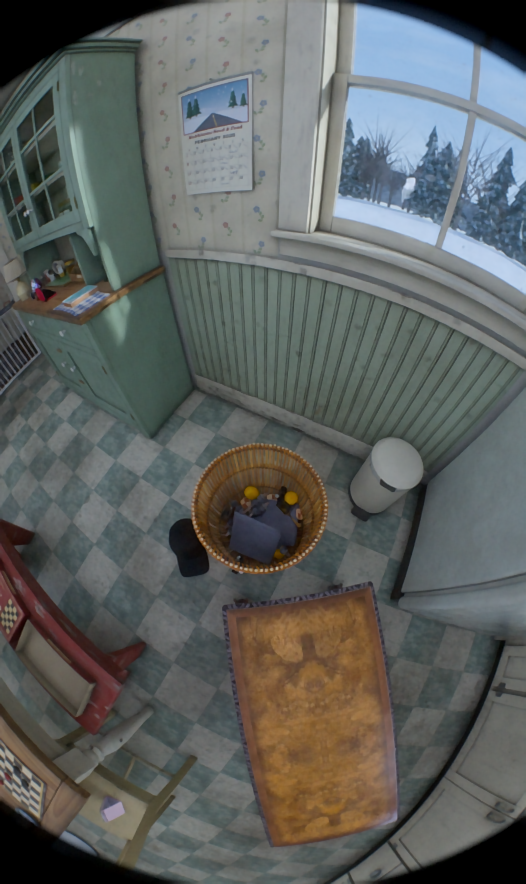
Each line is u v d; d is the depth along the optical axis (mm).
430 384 856
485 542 566
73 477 1291
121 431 1480
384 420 1122
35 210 510
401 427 1099
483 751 304
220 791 434
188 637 908
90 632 848
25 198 439
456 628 894
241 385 1431
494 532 545
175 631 917
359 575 1082
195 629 932
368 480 1064
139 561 1079
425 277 577
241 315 1036
